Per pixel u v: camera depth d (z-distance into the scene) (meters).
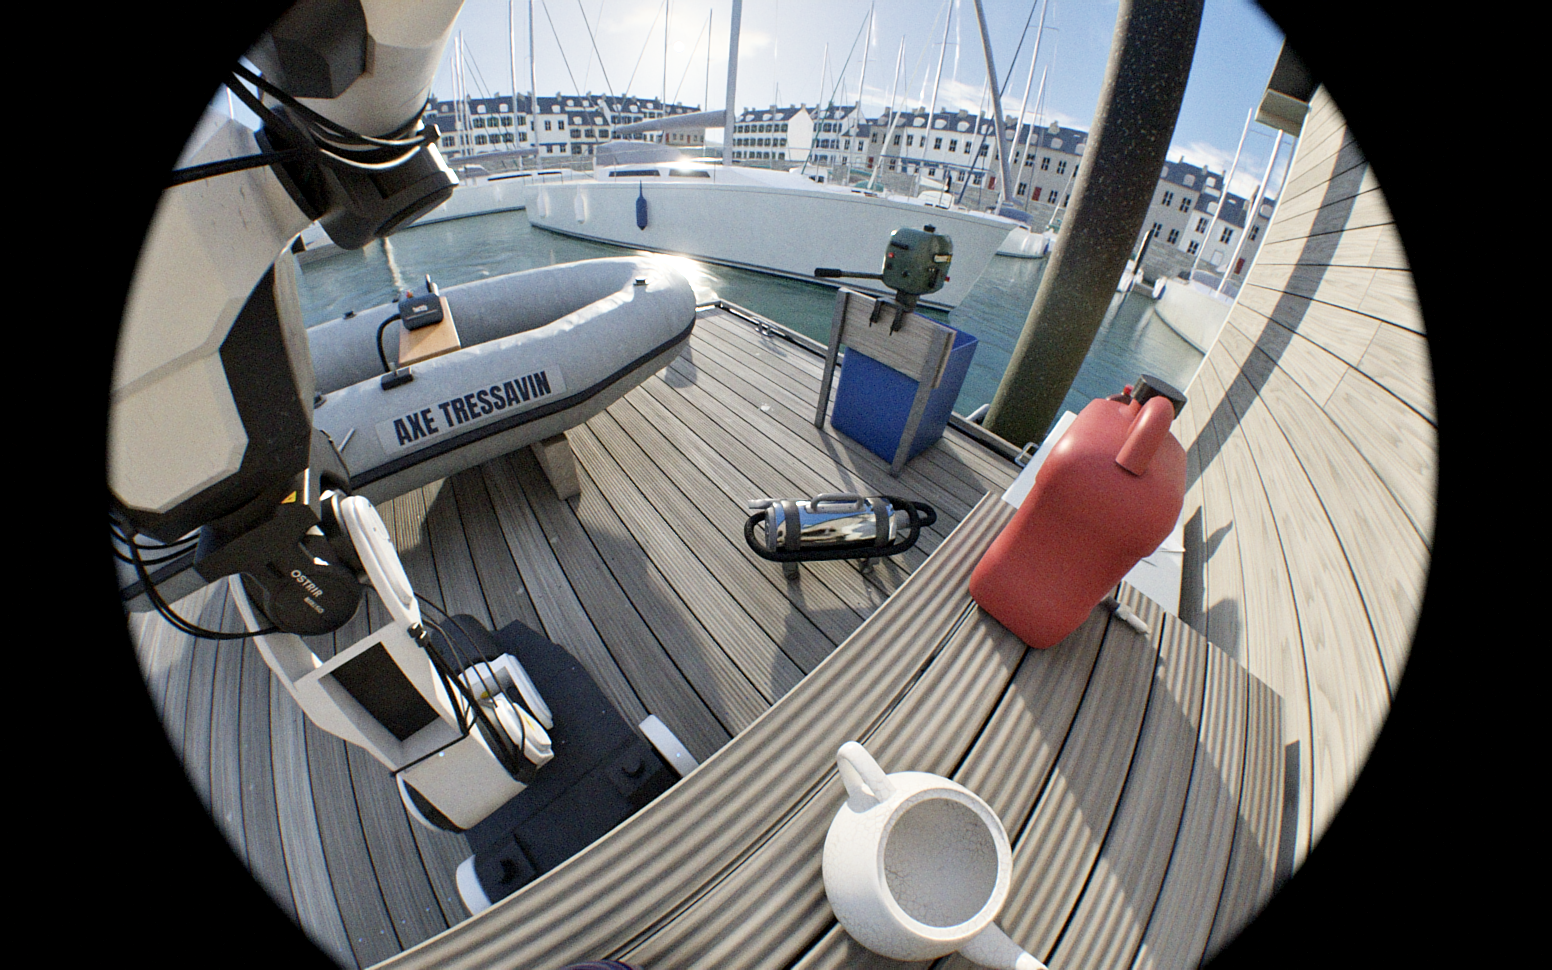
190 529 0.167
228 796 0.459
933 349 1.523
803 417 2.279
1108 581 0.292
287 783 0.579
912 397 1.764
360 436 0.881
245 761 0.557
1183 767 0.258
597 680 1.060
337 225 0.209
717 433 2.081
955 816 0.242
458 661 0.427
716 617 1.276
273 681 0.769
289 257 0.224
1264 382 0.905
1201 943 0.127
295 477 0.260
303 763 0.640
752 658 1.176
